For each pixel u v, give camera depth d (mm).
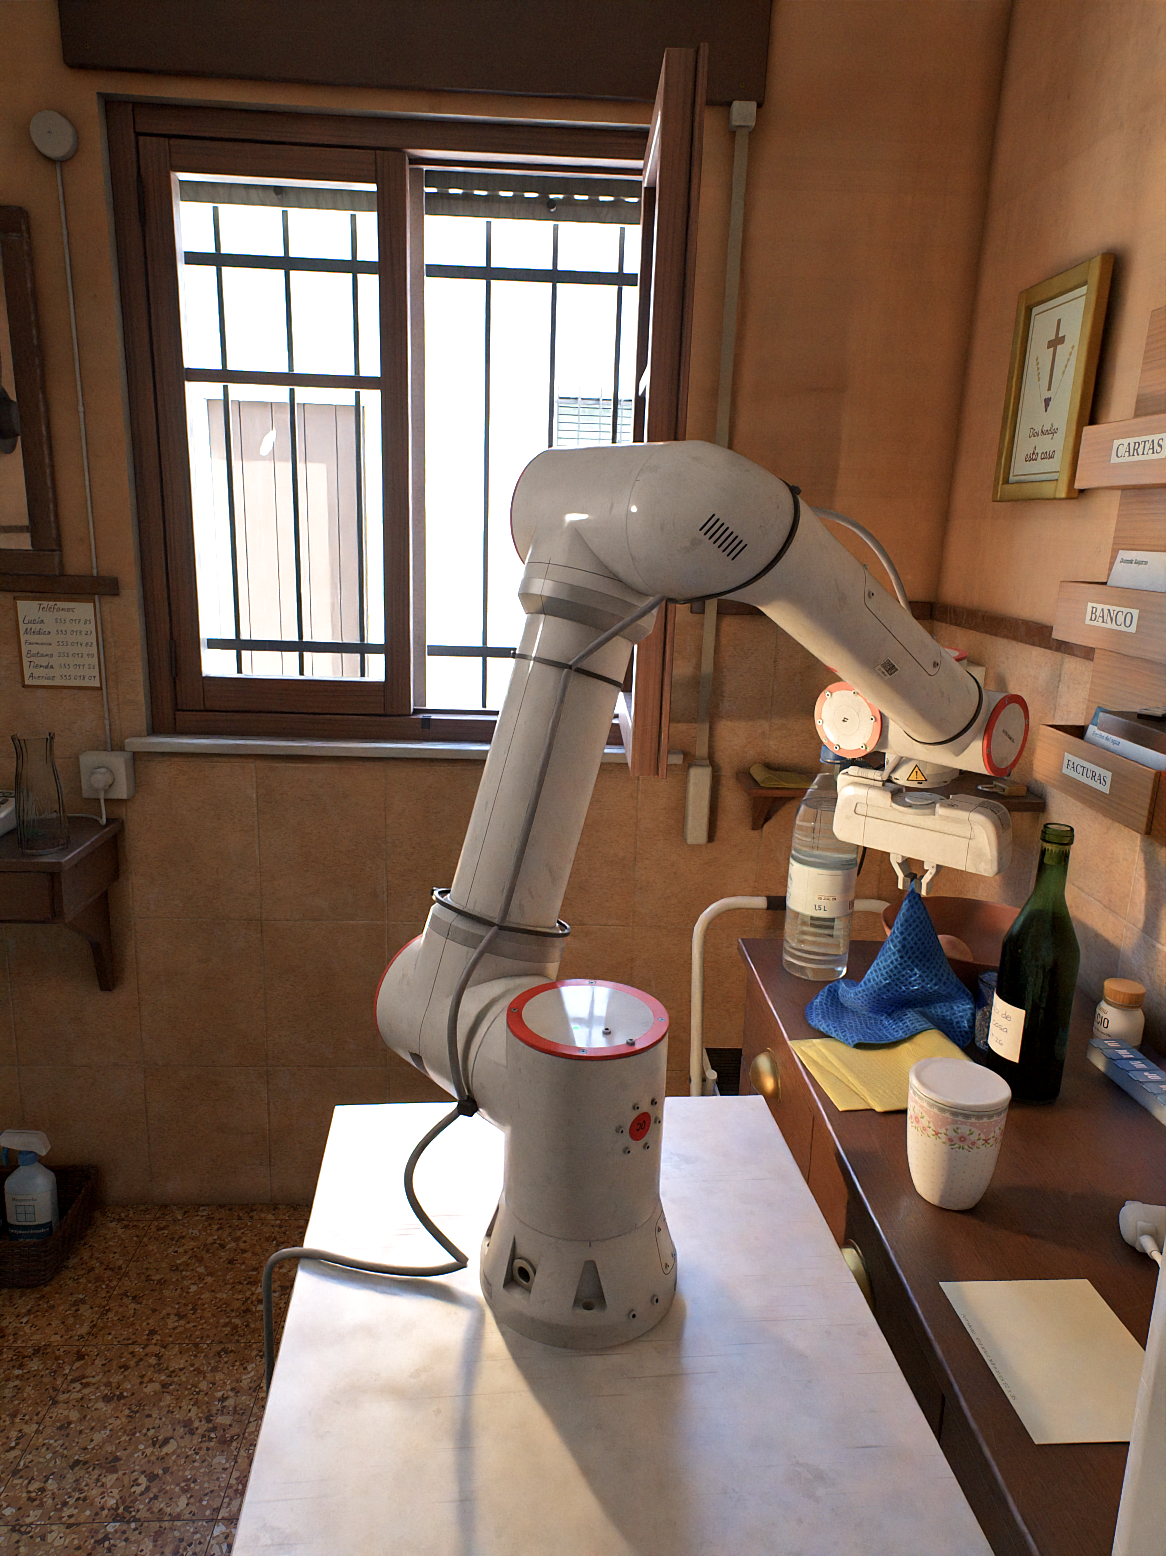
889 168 1799
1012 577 1669
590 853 2077
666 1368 705
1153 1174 1006
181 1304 1960
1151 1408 189
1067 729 1404
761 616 1974
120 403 1846
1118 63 1418
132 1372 1808
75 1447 1668
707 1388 690
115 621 1936
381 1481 618
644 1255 735
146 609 1962
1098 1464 695
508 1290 736
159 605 1961
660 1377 697
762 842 2083
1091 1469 691
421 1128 965
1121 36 1414
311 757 2010
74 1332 1891
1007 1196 963
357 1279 776
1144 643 1171
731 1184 899
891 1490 625
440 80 1724
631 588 798
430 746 1987
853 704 1046
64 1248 2054
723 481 721
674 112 1391
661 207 1418
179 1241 2124
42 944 2083
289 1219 2196
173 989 2115
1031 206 1648
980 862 1135
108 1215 2196
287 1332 725
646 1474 628
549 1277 719
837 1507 613
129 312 1839
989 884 1724
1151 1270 876
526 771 806
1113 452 1244
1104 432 1267
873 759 1801
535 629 816
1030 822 1589
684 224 1423
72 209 1772
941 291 1848
